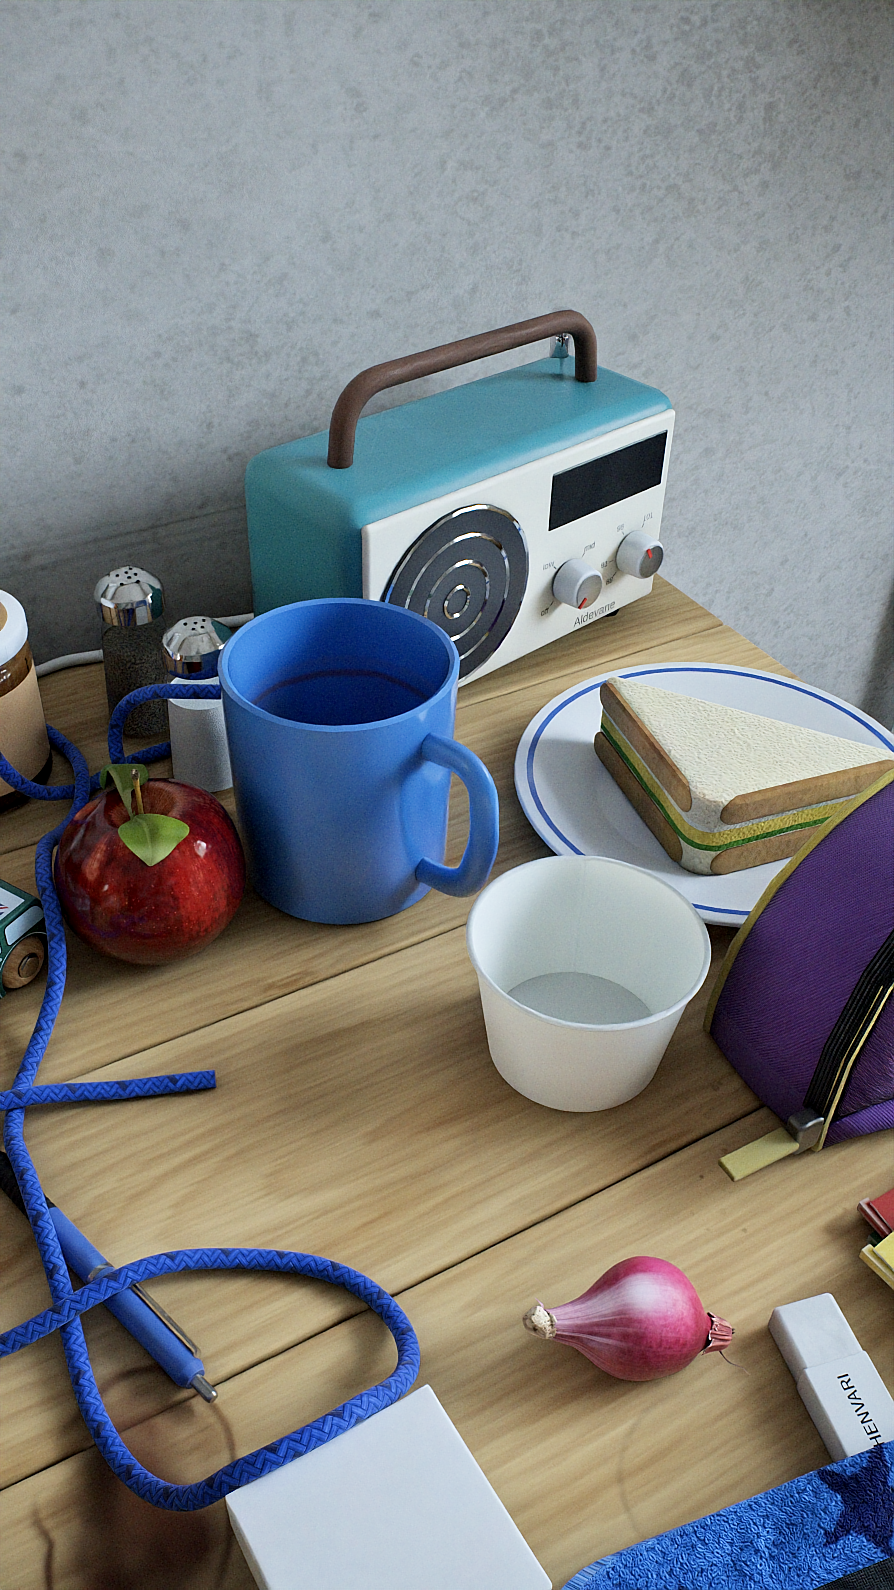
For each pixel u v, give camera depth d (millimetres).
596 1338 402
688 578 984
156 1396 410
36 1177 453
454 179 709
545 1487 391
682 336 852
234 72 620
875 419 992
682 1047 527
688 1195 473
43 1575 367
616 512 711
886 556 1094
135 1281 425
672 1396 415
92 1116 493
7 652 585
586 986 544
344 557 601
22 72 574
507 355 791
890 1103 488
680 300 834
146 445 705
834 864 481
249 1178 474
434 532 617
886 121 837
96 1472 391
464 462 630
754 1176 480
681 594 803
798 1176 480
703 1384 418
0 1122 489
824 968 472
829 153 828
